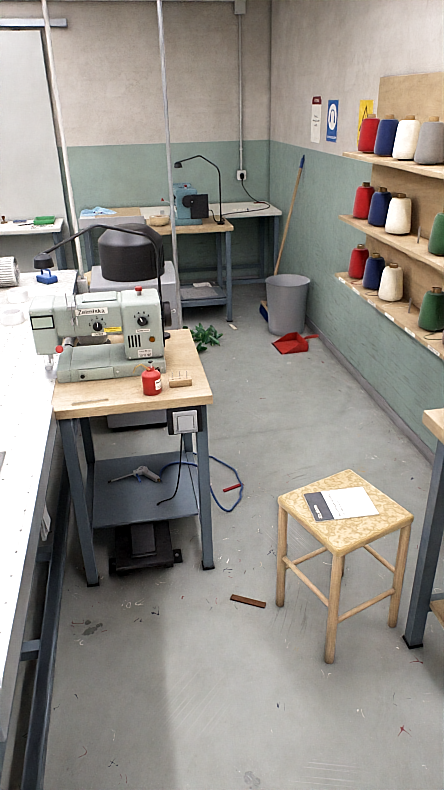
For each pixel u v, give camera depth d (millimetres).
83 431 2605
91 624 2105
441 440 1548
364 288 3216
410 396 3129
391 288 2947
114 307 2013
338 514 1846
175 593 2229
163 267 3109
